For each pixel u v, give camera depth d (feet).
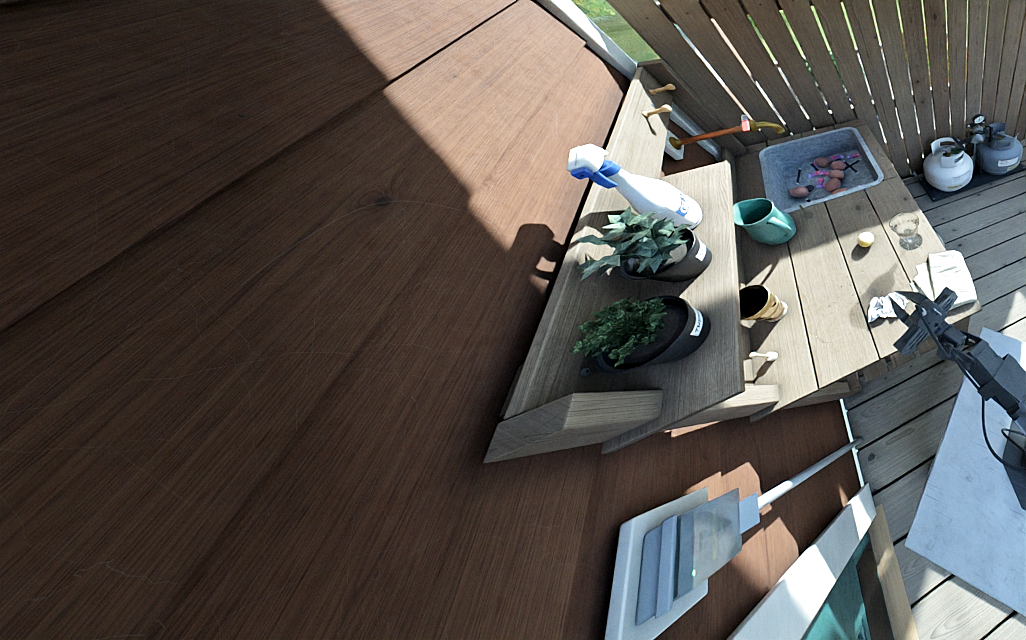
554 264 1.613
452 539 0.977
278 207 0.959
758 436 2.484
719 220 2.207
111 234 0.725
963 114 6.446
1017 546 2.099
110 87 0.808
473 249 1.353
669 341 1.450
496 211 1.502
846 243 3.337
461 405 1.105
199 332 0.772
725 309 1.754
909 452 3.895
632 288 1.784
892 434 4.021
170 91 0.879
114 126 0.788
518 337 1.338
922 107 5.789
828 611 2.302
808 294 2.933
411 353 1.066
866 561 3.078
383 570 0.842
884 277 3.054
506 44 1.985
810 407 3.453
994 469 2.371
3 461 0.572
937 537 2.129
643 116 2.708
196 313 0.780
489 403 1.167
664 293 1.823
